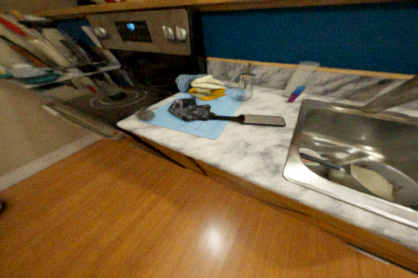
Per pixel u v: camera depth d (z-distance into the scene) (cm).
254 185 26.6
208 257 69.9
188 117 32.6
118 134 39.2
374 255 60.2
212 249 72.3
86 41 78.3
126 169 113.0
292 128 31.4
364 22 27.9
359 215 17.1
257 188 28.8
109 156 124.5
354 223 17.0
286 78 44.7
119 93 47.4
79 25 68.0
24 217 85.4
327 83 40.6
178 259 69.4
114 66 80.7
